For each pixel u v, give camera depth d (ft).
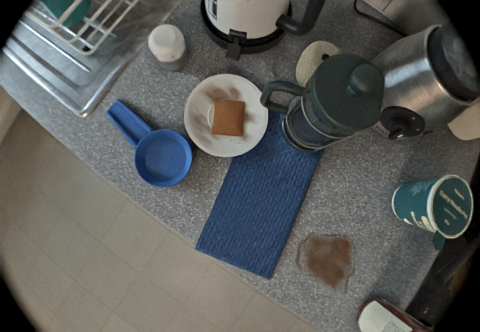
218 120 1.305
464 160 1.366
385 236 1.310
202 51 1.395
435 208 0.980
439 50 0.797
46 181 4.223
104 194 4.227
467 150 1.374
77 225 4.159
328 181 1.334
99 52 1.394
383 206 1.326
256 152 1.335
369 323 1.121
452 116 0.956
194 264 4.142
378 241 1.306
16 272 4.021
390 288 1.280
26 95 1.349
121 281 4.081
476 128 1.175
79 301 4.017
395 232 1.313
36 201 4.180
